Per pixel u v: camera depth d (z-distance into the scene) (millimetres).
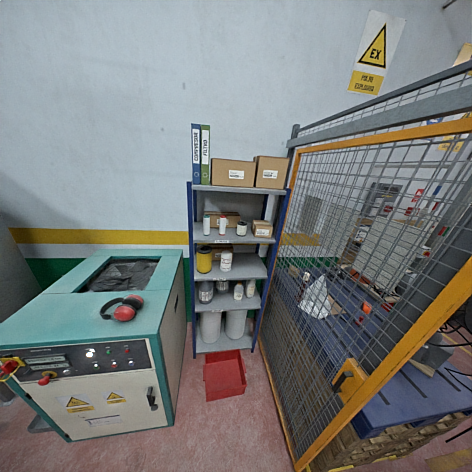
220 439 1157
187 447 1113
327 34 1020
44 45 885
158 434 1156
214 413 1276
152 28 911
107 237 1397
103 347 706
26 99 966
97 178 1194
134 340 713
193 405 1309
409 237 531
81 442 1098
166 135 1137
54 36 876
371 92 1188
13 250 1087
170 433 1165
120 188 1244
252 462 1077
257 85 1084
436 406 776
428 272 434
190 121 1120
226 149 1225
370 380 567
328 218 890
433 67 1174
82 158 1129
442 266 428
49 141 1065
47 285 1519
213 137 1180
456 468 1120
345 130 685
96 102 1014
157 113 1077
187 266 1637
